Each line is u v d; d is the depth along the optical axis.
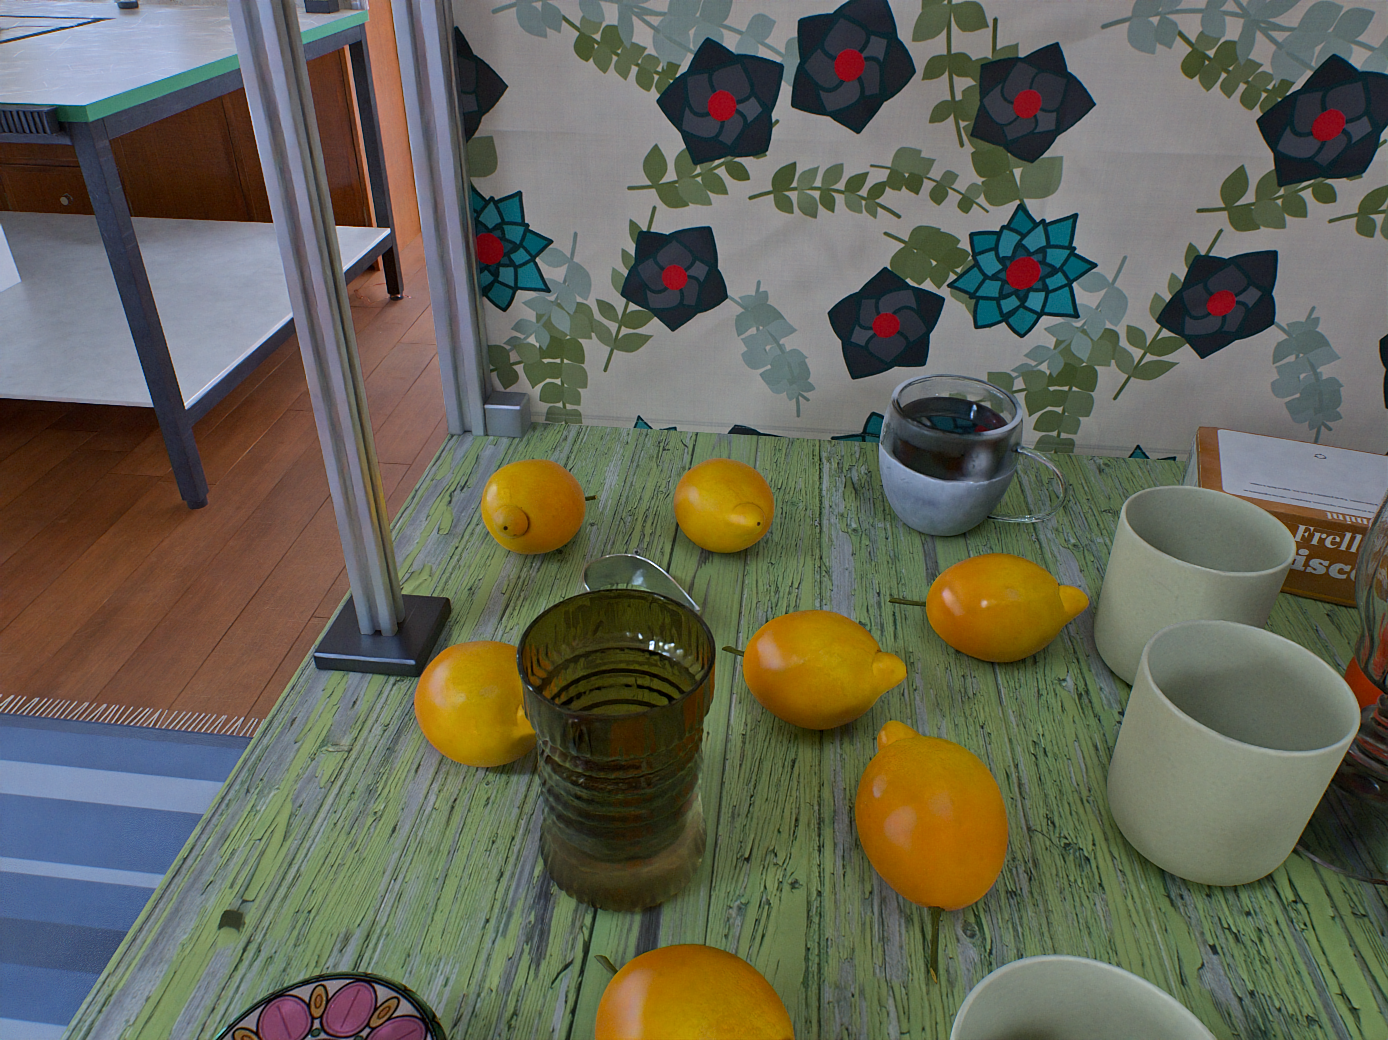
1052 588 0.549
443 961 0.419
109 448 2.425
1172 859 0.441
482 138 0.700
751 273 0.731
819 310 0.740
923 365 0.754
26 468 2.343
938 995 0.408
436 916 0.437
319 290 0.464
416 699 0.494
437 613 0.591
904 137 0.670
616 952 0.423
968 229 0.697
